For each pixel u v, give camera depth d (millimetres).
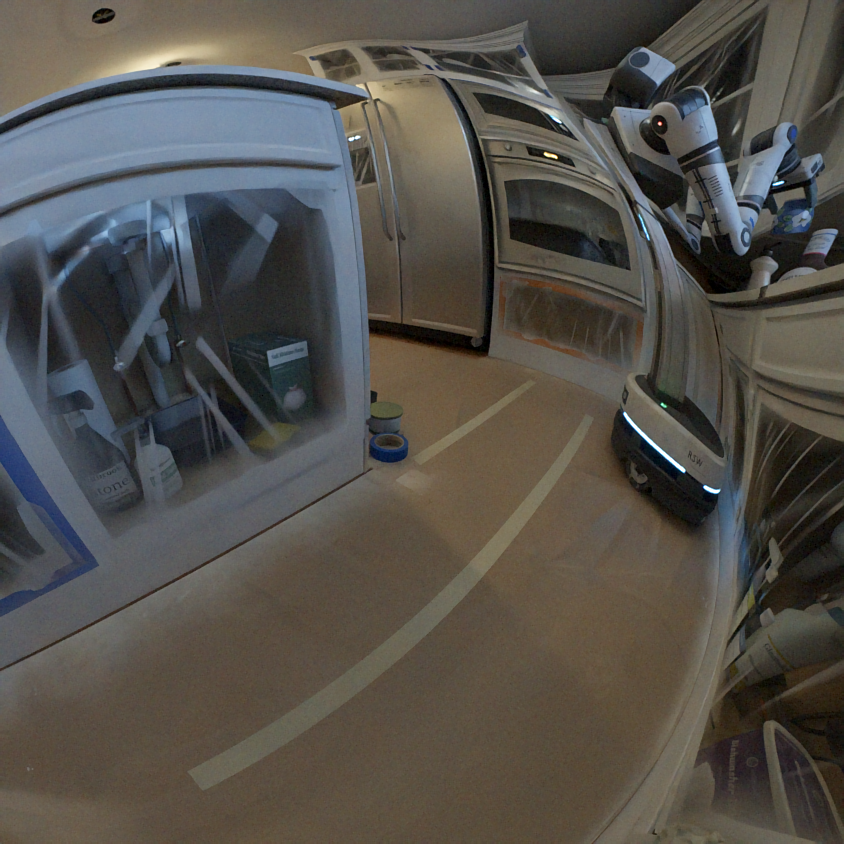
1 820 222
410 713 382
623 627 350
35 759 358
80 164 224
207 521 635
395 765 328
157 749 388
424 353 1547
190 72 160
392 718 382
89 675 497
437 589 536
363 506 739
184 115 234
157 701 453
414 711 383
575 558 498
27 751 368
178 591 631
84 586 546
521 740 296
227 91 223
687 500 371
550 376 1180
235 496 638
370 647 479
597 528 532
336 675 453
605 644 346
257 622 552
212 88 221
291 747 376
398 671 437
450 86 418
